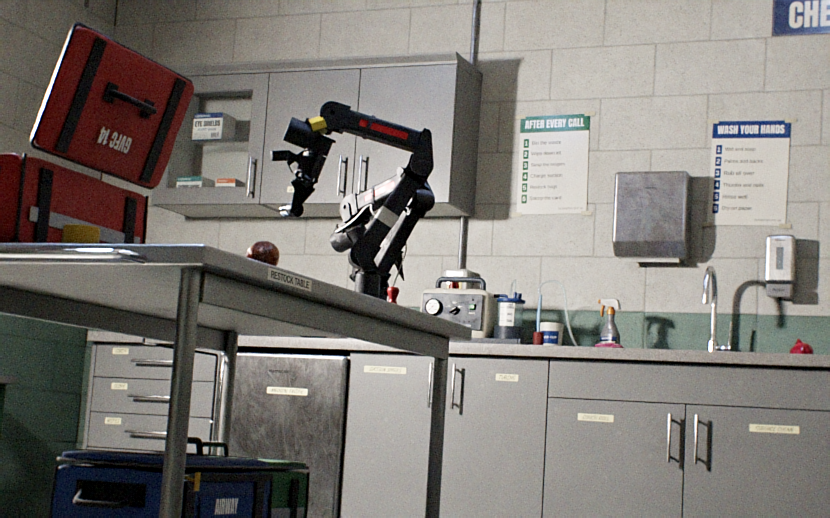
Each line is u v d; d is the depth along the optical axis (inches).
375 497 206.96
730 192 217.57
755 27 220.07
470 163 230.12
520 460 199.62
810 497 184.53
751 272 214.78
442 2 240.73
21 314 127.40
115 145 118.88
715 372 191.32
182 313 102.41
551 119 230.14
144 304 134.36
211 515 111.74
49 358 247.41
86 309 136.66
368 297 127.80
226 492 114.73
